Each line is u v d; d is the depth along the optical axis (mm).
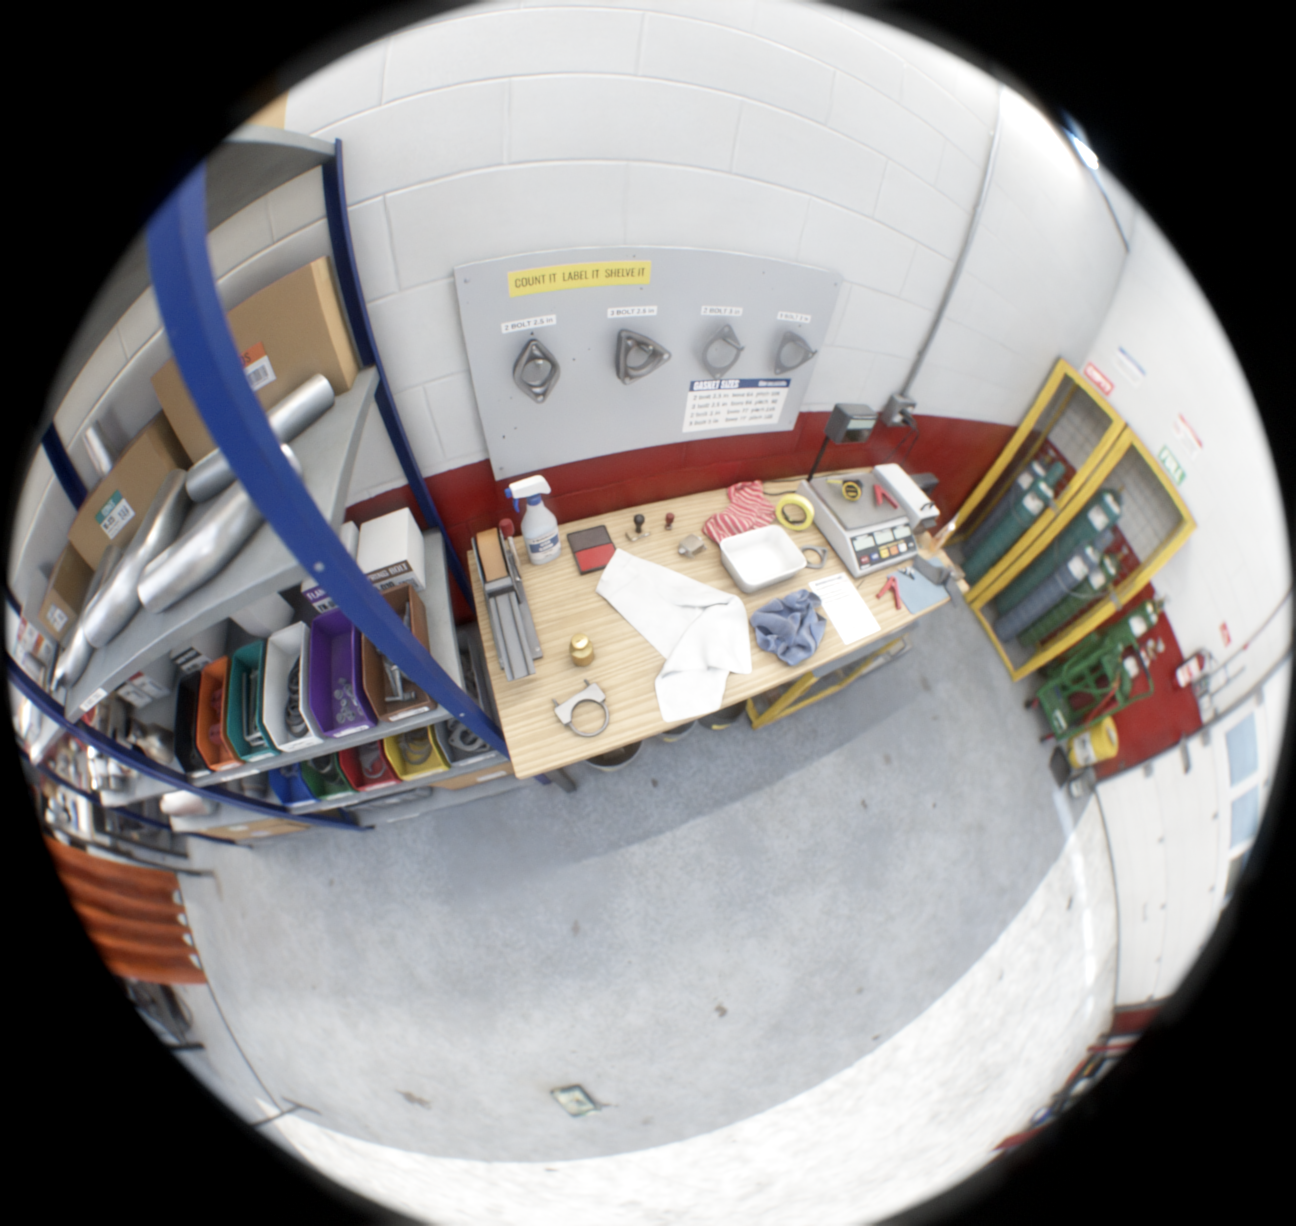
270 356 315
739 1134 664
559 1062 914
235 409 144
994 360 990
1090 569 1320
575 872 1393
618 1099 815
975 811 1548
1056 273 525
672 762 1658
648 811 1546
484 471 842
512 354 617
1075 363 1055
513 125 230
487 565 860
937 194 388
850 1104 700
